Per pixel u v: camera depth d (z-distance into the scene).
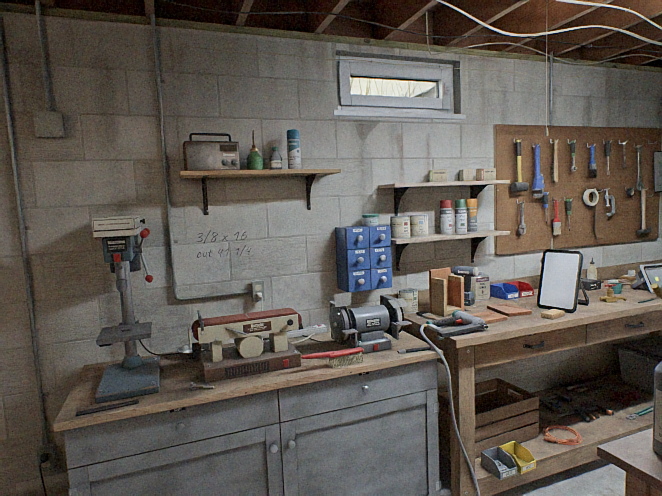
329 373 1.796
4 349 1.904
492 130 2.721
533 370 2.998
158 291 2.106
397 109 2.555
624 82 3.089
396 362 1.905
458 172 2.657
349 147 2.395
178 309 2.145
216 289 2.203
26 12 1.844
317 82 2.301
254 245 2.252
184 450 1.633
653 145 3.206
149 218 2.067
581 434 2.447
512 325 2.123
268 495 1.773
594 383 3.093
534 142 2.813
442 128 2.593
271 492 1.769
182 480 1.647
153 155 2.051
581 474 2.380
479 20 2.279
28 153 1.877
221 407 1.669
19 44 1.836
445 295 2.324
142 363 1.900
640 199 3.202
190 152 1.969
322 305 2.411
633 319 2.401
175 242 2.114
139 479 1.592
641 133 3.154
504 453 2.188
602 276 3.132
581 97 2.958
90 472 1.525
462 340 1.953
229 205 2.193
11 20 1.820
